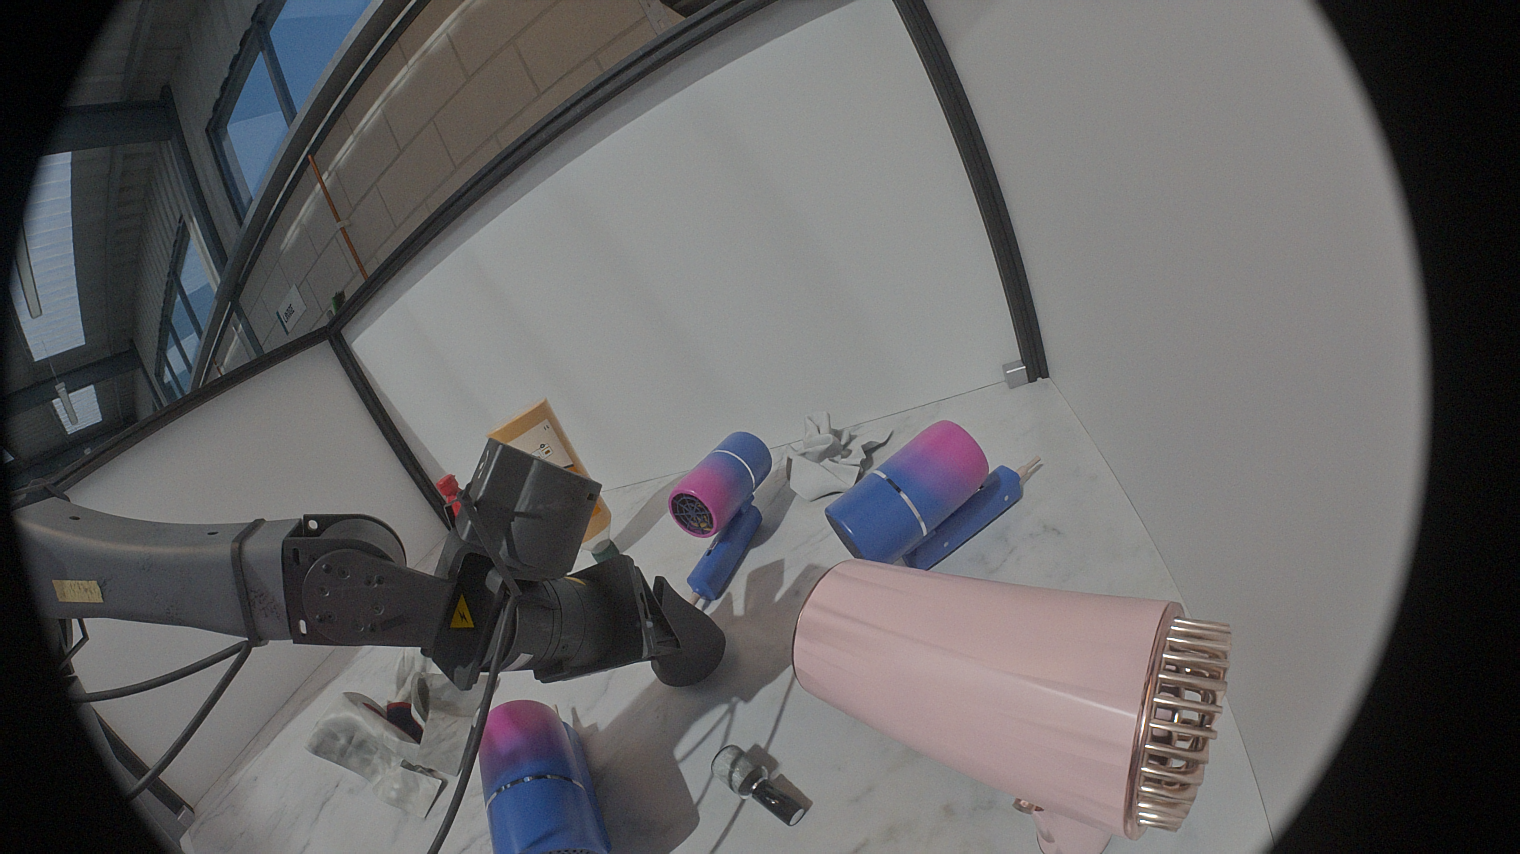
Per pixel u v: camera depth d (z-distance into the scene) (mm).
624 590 319
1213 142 125
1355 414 82
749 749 342
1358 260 69
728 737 361
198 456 683
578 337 826
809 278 671
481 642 229
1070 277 382
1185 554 248
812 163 601
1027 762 113
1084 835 144
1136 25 137
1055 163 314
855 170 589
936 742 143
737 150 620
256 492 781
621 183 685
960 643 149
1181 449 237
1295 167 85
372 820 370
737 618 492
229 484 731
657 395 832
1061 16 196
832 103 559
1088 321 369
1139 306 254
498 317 859
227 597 155
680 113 616
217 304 2357
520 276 806
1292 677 115
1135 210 217
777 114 584
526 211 747
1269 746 124
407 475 1134
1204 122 125
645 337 788
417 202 1644
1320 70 58
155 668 479
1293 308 108
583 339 825
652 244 714
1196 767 79
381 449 1087
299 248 1986
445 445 1076
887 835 235
